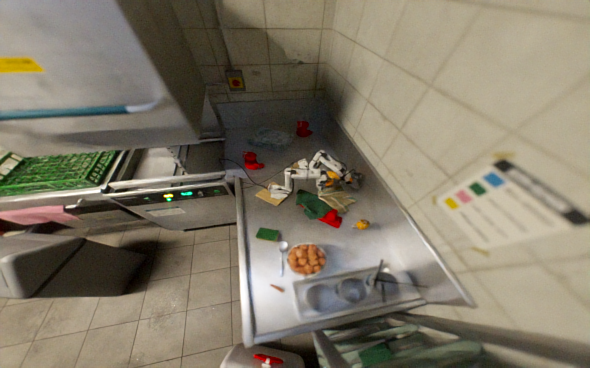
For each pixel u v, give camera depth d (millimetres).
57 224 1823
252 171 1246
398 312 982
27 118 563
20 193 1048
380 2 710
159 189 1123
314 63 1256
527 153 402
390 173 861
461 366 546
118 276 1402
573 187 350
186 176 1196
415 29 594
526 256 440
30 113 554
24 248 951
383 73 772
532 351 420
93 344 1265
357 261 881
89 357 1223
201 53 1097
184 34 1009
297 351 1277
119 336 1296
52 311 1375
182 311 1401
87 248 1171
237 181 1156
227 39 1061
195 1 909
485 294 551
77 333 1299
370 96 888
